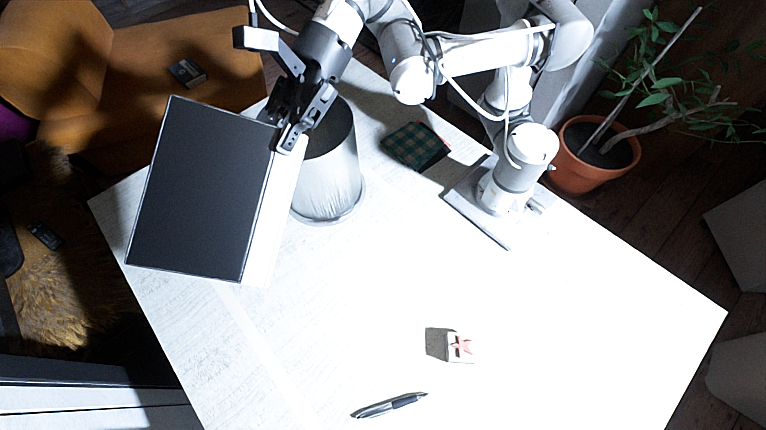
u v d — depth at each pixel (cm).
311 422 57.3
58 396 59.2
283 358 62.8
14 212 117.4
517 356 61.5
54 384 60.4
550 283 68.4
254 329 65.7
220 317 67.2
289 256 73.6
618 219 160.5
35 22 130.3
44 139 136.7
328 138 79.5
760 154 177.6
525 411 57.0
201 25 182.4
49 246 107.5
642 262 70.0
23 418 50.6
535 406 57.3
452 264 71.3
